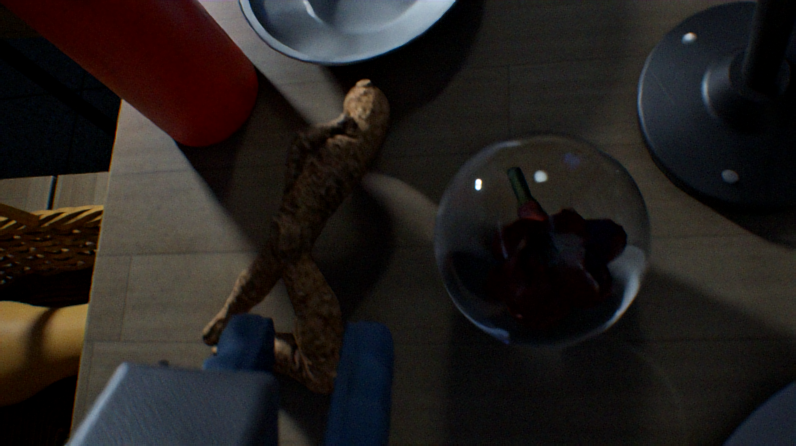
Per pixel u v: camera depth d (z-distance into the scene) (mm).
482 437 323
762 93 309
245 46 413
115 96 1600
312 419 342
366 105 332
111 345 377
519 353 330
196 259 380
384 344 236
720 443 300
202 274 377
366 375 214
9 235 711
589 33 368
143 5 306
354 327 241
